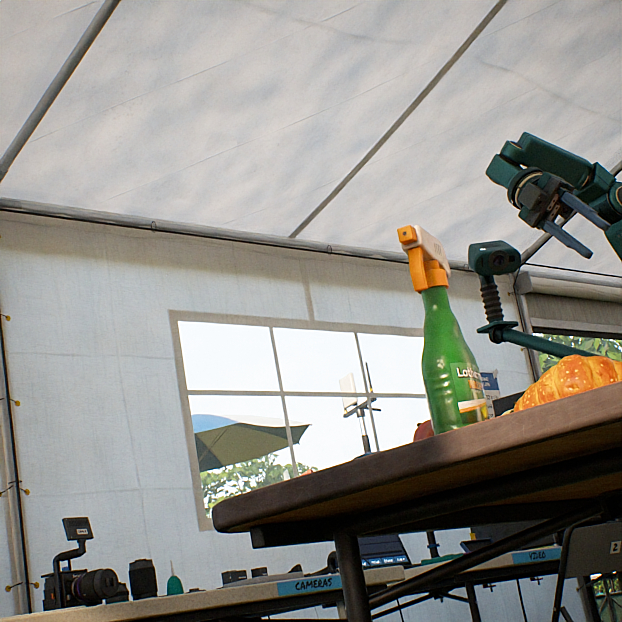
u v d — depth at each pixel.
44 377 4.189
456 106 5.013
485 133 5.268
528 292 6.287
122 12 3.893
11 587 3.875
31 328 4.211
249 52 4.258
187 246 4.833
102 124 4.255
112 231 4.590
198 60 4.191
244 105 4.466
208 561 4.436
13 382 4.106
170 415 4.519
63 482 4.121
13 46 3.819
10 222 4.290
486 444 1.161
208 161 4.645
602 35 5.074
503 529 5.140
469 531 5.487
